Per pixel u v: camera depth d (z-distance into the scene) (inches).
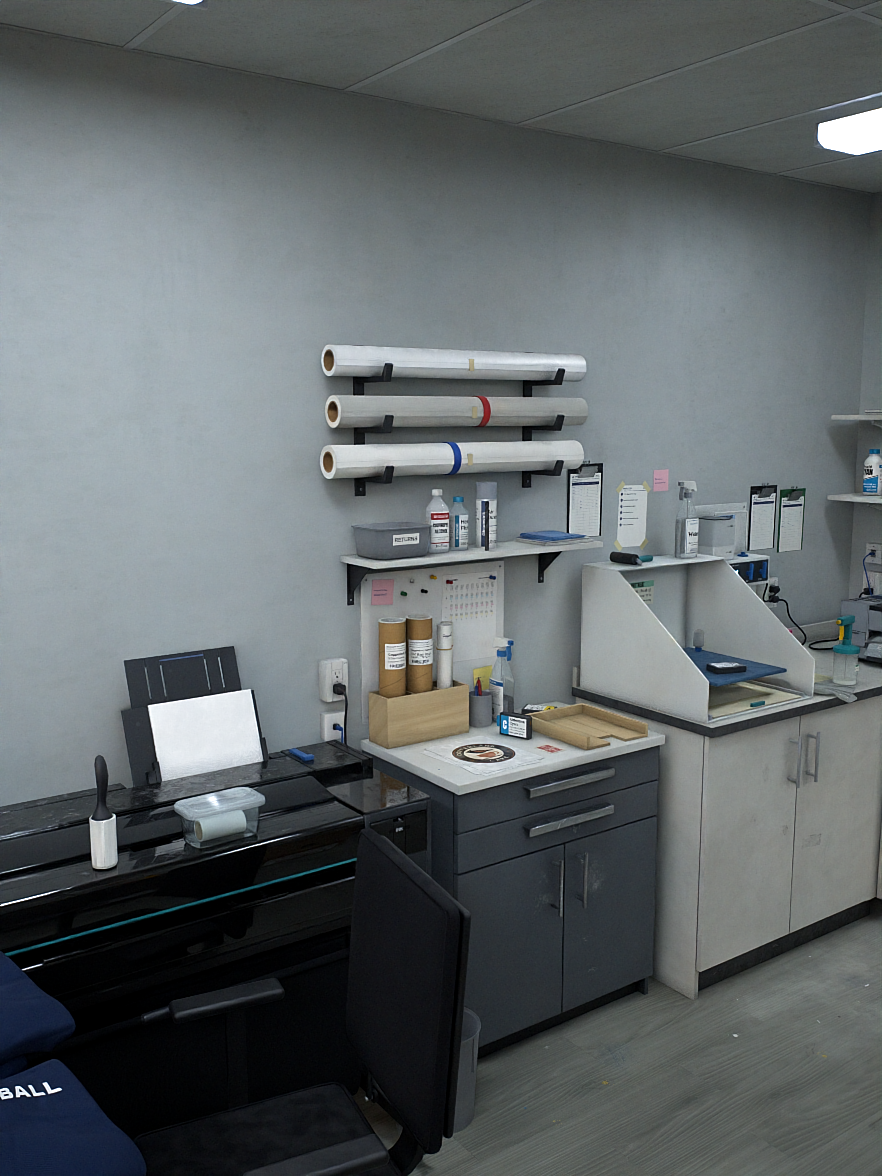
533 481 140.40
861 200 172.15
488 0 91.90
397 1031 78.83
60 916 84.70
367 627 127.92
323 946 104.85
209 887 91.89
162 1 91.99
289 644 122.71
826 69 110.47
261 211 114.24
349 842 99.61
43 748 108.12
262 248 114.82
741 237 157.22
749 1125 111.55
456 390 131.58
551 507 142.74
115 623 110.75
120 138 104.96
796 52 105.26
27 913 83.17
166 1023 92.42
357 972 86.01
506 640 133.95
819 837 145.19
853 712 146.09
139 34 99.69
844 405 176.31
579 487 144.84
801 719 139.54
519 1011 123.16
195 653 112.28
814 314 168.99
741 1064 122.02
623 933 131.69
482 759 121.39
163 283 109.18
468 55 105.96
